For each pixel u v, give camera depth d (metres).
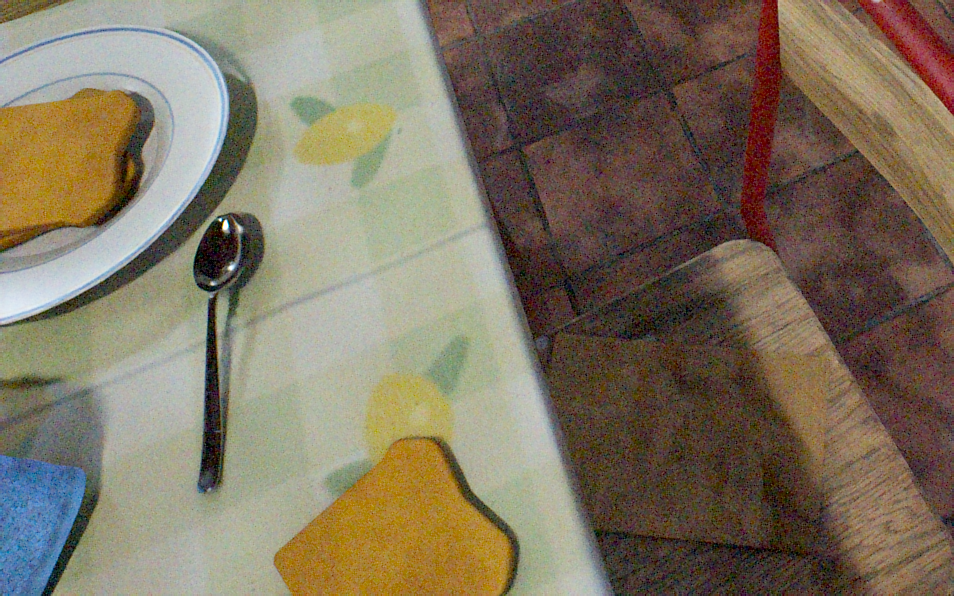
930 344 1.200
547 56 1.514
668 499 0.677
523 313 0.474
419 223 0.479
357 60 0.548
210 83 0.515
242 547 0.386
